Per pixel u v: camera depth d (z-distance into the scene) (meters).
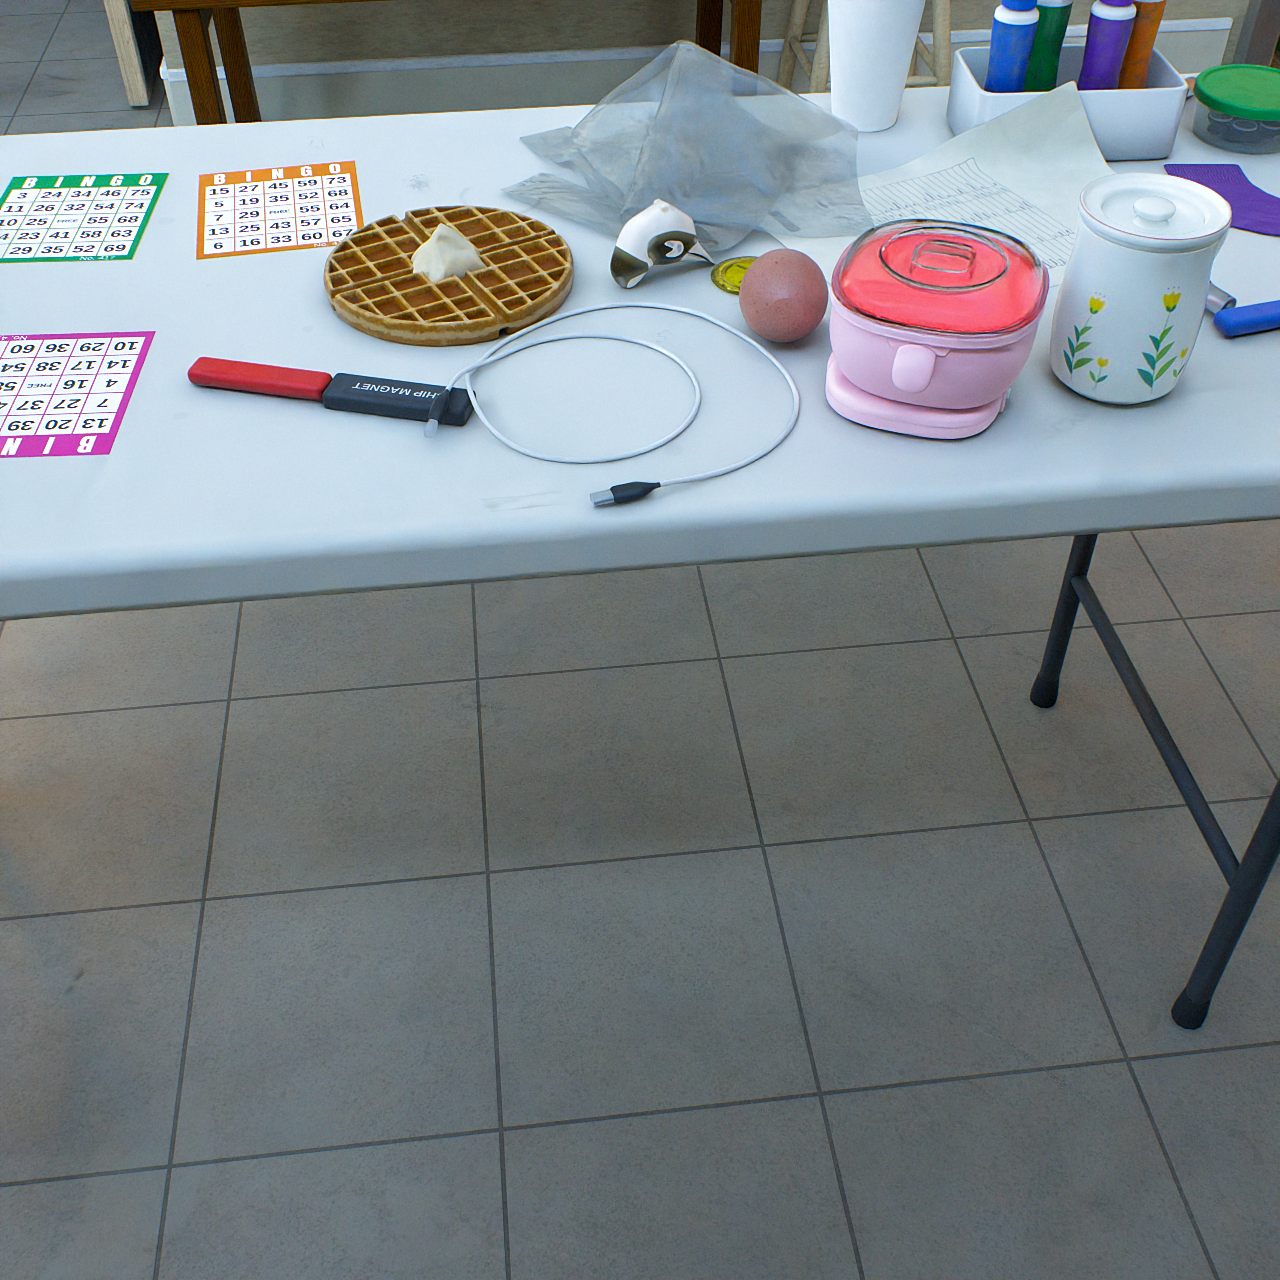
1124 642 1.840
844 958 1.490
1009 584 1.924
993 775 1.675
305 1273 1.254
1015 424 0.902
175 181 1.157
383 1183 1.314
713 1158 1.330
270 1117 1.362
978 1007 1.447
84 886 1.562
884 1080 1.388
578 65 2.931
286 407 0.919
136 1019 1.441
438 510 0.840
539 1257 1.263
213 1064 1.403
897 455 0.878
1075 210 1.113
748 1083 1.386
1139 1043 1.416
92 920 1.529
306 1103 1.373
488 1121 1.358
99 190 1.145
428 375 0.946
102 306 1.013
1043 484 0.859
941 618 1.875
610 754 1.701
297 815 1.634
